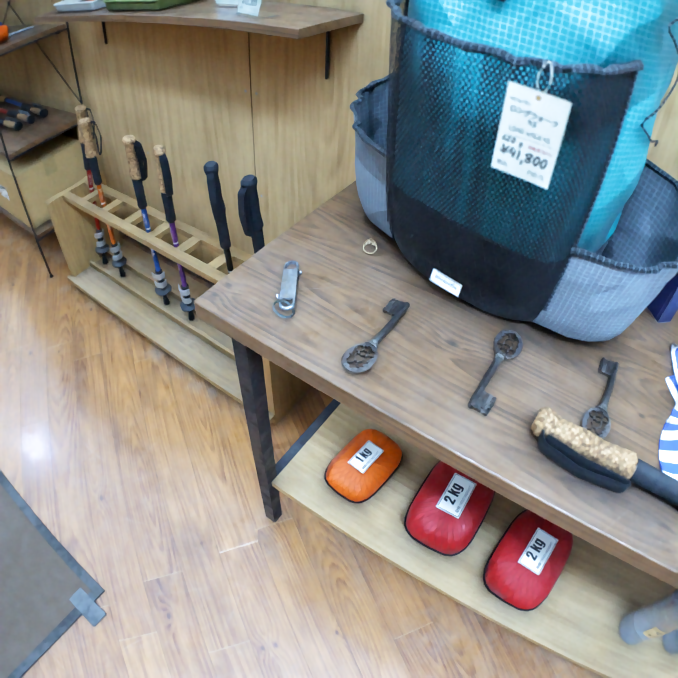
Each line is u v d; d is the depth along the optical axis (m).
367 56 0.887
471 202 0.490
